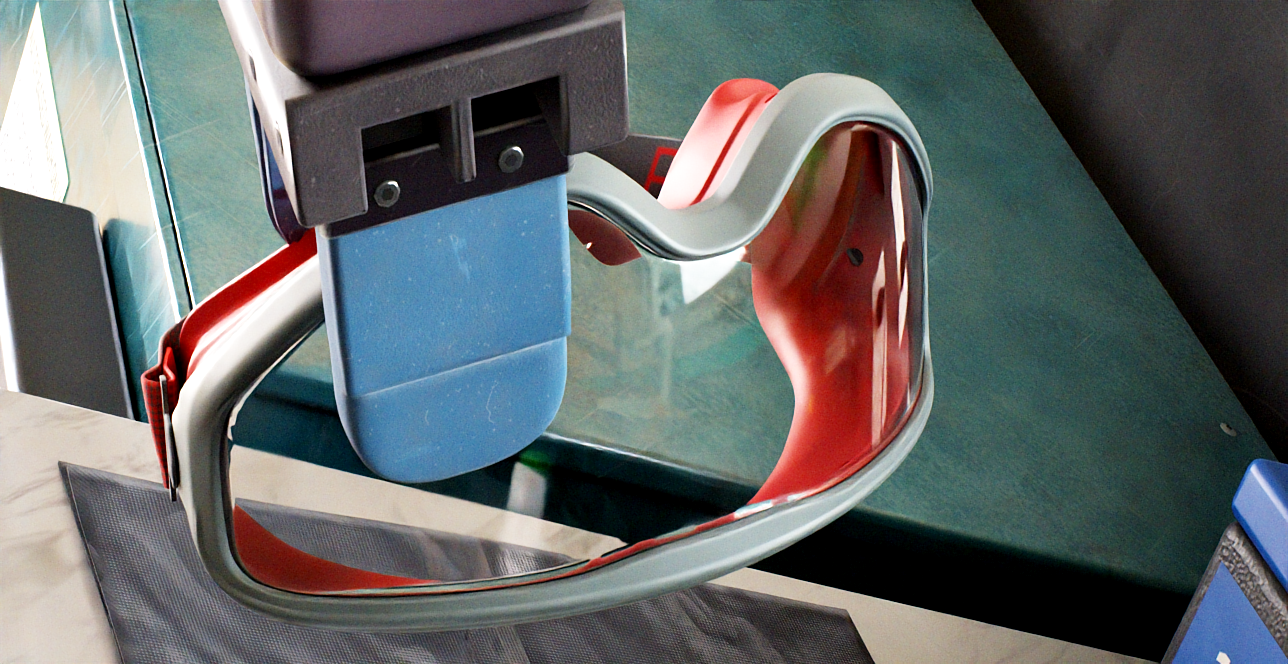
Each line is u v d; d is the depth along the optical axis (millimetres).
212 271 920
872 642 905
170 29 1046
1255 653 834
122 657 747
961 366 1080
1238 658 840
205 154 981
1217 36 1323
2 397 826
